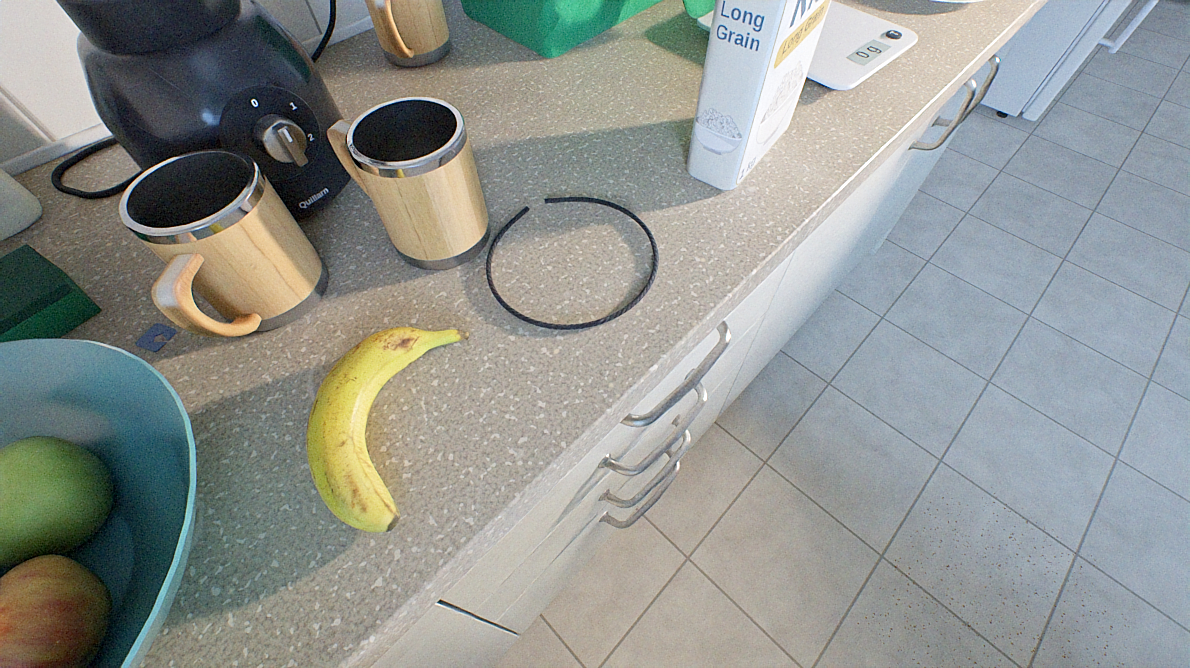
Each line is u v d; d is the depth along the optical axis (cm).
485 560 48.1
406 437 34.1
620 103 55.9
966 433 127.8
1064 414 130.4
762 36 35.7
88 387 30.9
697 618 105.8
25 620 22.8
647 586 109.3
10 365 30.2
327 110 43.8
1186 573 109.3
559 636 104.3
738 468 123.6
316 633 27.8
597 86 57.8
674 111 54.9
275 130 37.1
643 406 57.8
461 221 39.3
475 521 31.0
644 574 110.6
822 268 96.4
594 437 35.9
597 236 44.5
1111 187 178.4
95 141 53.3
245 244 33.2
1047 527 114.9
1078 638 102.9
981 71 96.5
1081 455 124.2
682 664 101.3
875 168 53.8
